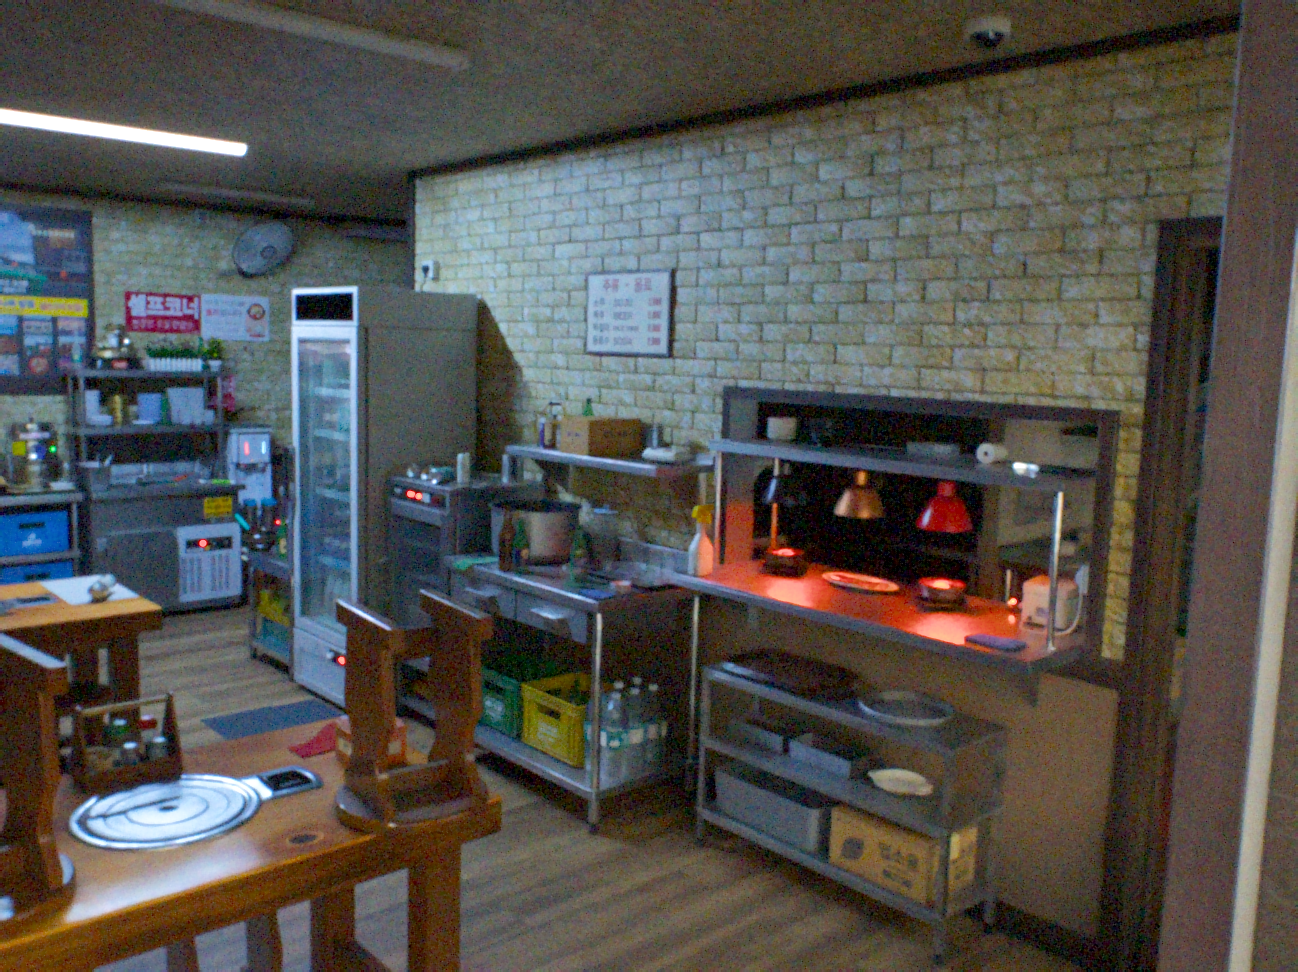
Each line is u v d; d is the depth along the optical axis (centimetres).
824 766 357.2
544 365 495.4
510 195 506.9
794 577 395.0
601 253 461.8
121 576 656.5
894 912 348.4
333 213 772.1
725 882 364.8
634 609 405.4
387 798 229.4
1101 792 313.7
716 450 400.2
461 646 240.4
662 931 333.0
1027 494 493.9
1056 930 325.1
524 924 334.7
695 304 423.6
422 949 249.4
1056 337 316.4
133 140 501.5
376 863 230.1
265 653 612.5
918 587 384.2
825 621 345.7
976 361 335.0
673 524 438.9
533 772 453.6
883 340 359.6
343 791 242.3
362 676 234.3
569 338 482.2
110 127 460.2
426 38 318.1
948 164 338.3
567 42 318.0
